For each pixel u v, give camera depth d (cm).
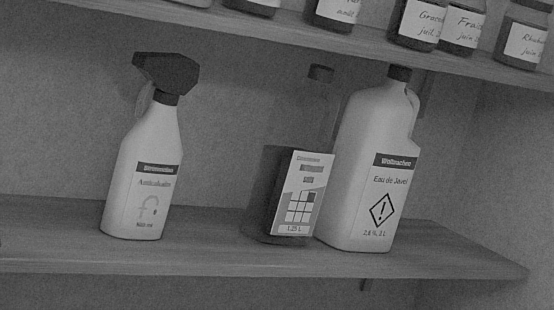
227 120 195.2
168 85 165.6
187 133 191.0
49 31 170.1
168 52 184.0
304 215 186.1
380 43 182.3
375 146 190.4
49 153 176.3
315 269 181.7
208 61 189.2
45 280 182.8
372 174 191.4
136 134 165.8
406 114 191.9
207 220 189.4
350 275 186.9
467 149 232.2
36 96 172.1
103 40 176.2
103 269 157.1
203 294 203.6
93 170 182.1
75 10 171.7
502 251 224.6
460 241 222.5
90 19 173.7
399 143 192.9
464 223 231.4
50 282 183.4
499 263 214.5
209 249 174.9
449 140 230.2
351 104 193.0
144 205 167.8
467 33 197.5
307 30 170.7
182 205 193.7
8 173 173.0
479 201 229.3
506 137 226.0
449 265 203.6
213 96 192.0
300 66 201.3
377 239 196.6
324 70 182.3
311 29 173.7
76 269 154.4
